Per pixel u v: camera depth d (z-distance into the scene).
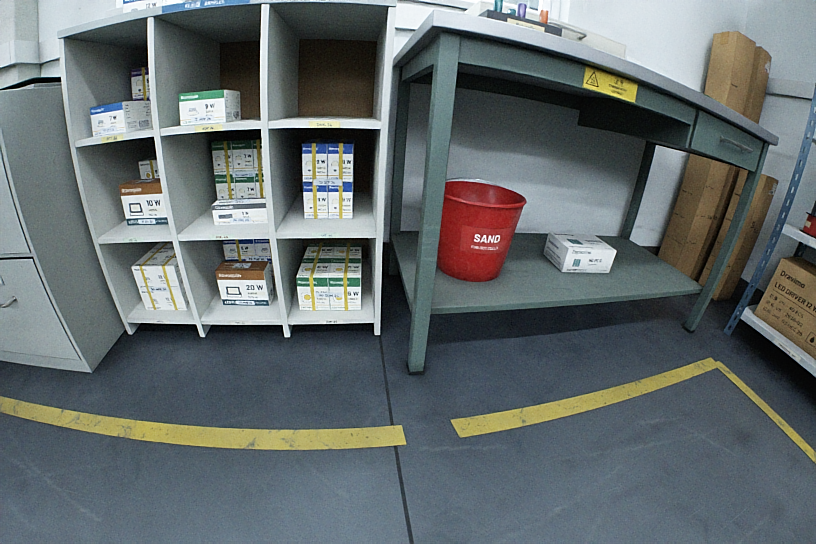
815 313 0.674
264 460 0.535
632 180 1.303
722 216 1.246
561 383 0.789
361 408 0.686
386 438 0.620
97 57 0.523
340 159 0.773
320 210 0.826
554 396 0.747
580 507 0.484
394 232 1.151
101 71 0.551
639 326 1.041
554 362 0.863
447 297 0.802
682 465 0.536
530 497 0.510
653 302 1.207
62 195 0.524
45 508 0.299
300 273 0.869
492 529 0.456
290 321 0.854
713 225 1.275
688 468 0.527
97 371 0.622
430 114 0.539
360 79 0.934
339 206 0.829
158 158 0.588
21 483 0.311
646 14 0.945
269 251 0.994
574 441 0.624
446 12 0.424
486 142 1.120
